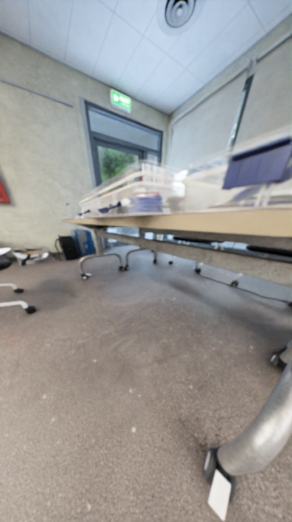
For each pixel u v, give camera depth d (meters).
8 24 1.170
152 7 1.089
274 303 0.911
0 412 0.412
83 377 0.501
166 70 1.553
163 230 1.170
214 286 1.152
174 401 0.431
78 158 1.881
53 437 0.363
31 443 0.354
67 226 2.178
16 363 0.554
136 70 1.547
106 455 0.334
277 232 0.095
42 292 1.101
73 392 0.457
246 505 0.273
